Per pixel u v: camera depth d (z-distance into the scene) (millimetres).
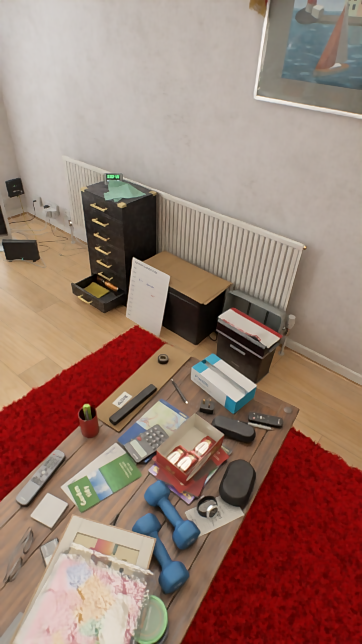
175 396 1497
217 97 1919
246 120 1878
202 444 1291
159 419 1397
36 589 909
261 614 1314
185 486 1198
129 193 2256
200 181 2224
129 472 1244
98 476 1229
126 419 1395
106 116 2459
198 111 2023
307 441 1843
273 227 2058
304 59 1584
